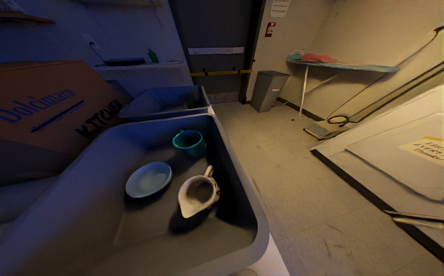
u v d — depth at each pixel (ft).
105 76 3.794
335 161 2.922
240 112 5.985
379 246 1.922
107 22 2.781
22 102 0.573
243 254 0.288
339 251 1.882
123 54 3.397
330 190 2.681
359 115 3.684
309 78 4.918
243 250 0.293
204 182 0.775
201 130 1.056
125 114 0.956
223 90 6.108
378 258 1.814
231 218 0.548
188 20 3.416
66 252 0.405
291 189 2.712
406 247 1.909
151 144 1.048
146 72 3.986
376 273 1.695
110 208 0.590
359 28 3.164
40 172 0.775
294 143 4.005
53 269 0.368
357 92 3.575
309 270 1.726
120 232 0.583
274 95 4.918
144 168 0.777
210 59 4.551
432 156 1.547
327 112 4.604
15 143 0.523
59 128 0.685
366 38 3.095
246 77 5.259
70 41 2.912
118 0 2.372
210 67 4.836
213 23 3.612
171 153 1.023
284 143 4.012
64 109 0.743
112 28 2.887
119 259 0.414
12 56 2.901
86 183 0.531
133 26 2.943
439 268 1.725
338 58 3.786
